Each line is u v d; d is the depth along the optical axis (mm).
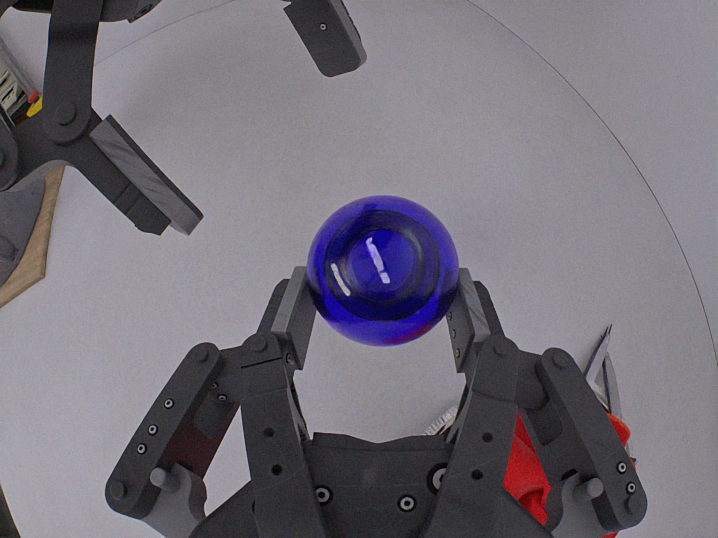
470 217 299
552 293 272
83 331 241
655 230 310
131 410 218
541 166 331
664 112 254
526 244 291
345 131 335
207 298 262
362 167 316
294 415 64
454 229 293
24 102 547
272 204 298
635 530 162
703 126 194
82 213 294
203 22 480
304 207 297
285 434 55
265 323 95
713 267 241
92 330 242
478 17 493
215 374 76
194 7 492
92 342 238
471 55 417
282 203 299
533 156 336
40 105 362
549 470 62
